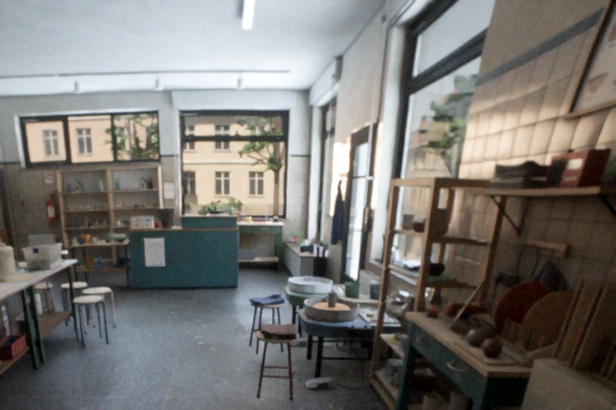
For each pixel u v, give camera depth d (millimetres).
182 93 7749
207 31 4921
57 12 4378
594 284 1376
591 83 1840
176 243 6831
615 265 1717
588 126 1848
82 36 5017
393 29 3973
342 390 3559
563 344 1483
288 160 8448
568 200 1953
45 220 8829
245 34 5016
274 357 4242
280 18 4555
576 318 1434
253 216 8957
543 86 2106
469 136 2762
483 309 2532
